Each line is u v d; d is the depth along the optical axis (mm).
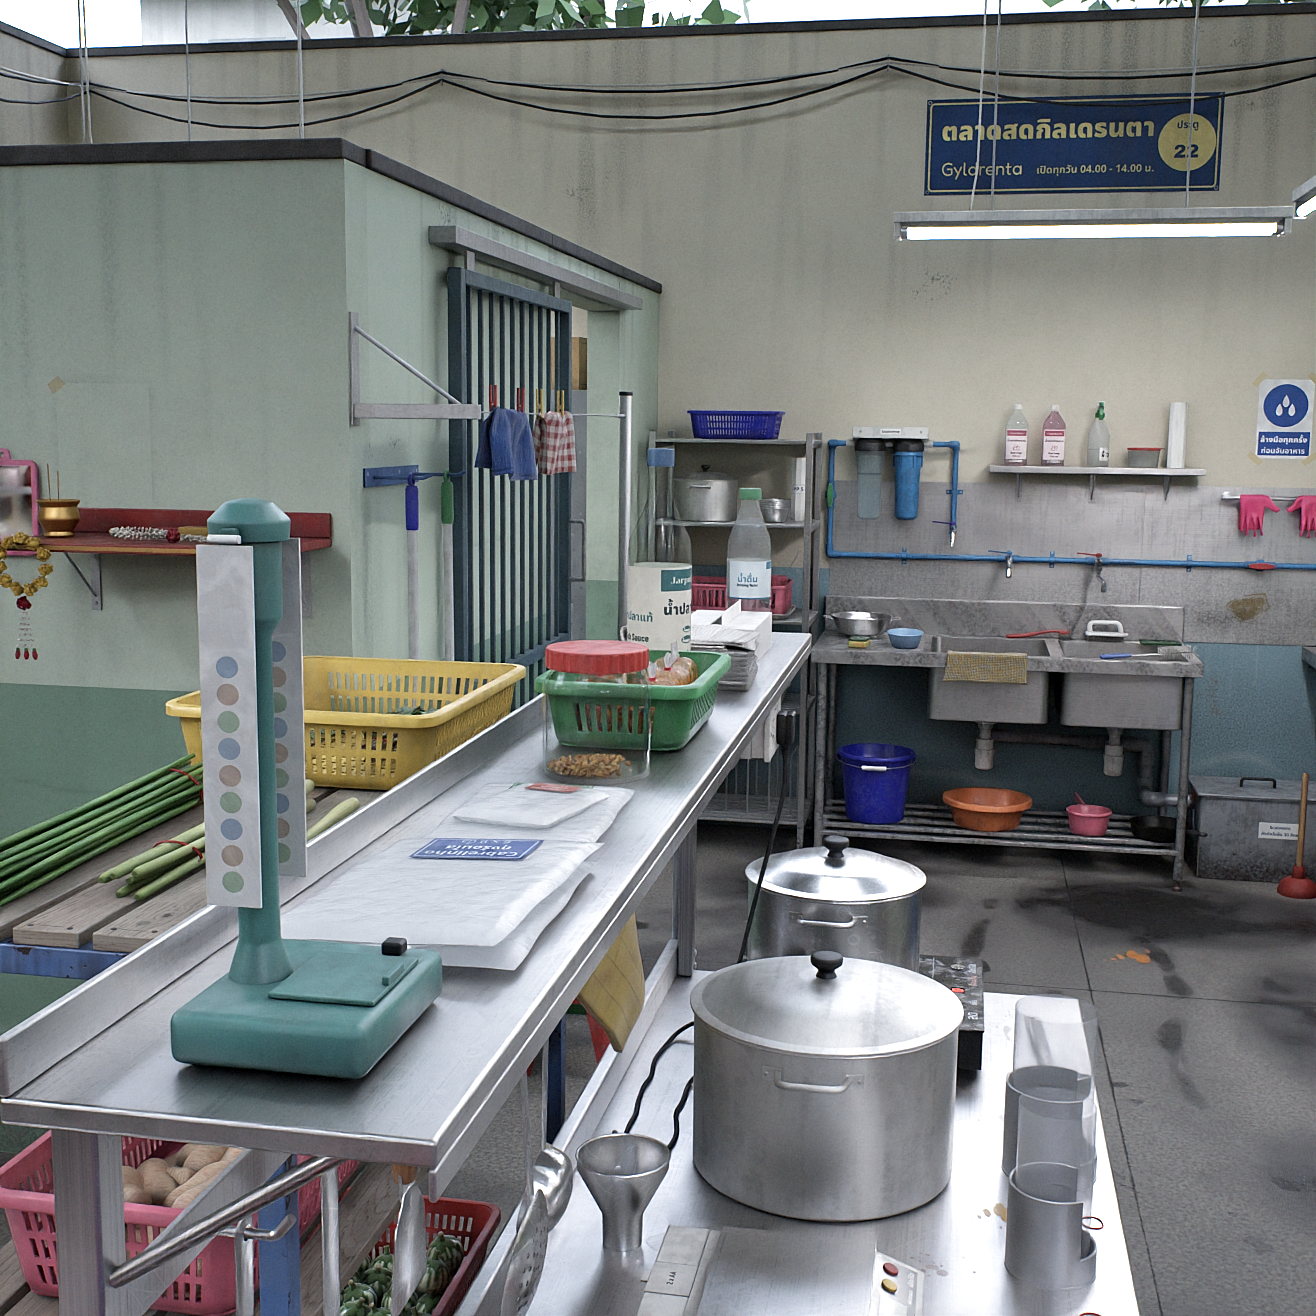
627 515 4724
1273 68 5873
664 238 6388
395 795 1266
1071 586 6269
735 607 2254
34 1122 755
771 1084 1757
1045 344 6164
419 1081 781
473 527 4099
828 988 1844
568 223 6454
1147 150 5994
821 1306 1507
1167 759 6236
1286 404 6025
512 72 6413
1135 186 6019
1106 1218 1782
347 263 3205
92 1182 765
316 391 3246
